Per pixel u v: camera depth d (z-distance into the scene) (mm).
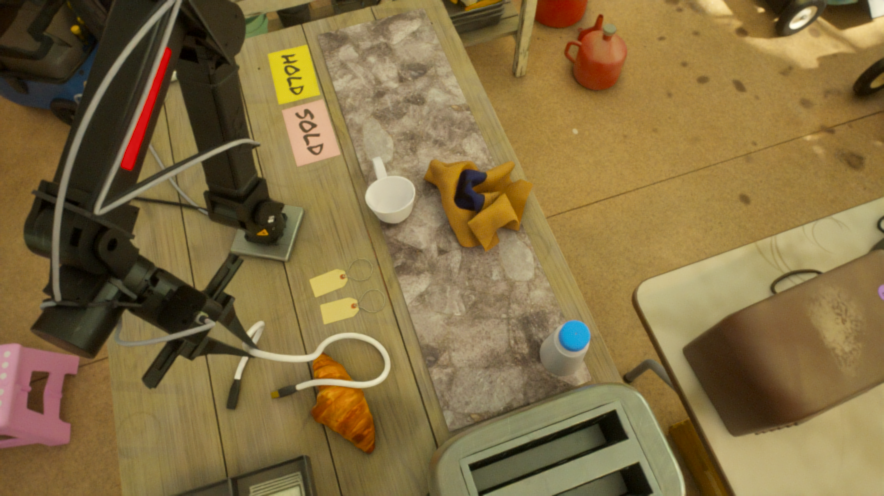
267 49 1047
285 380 791
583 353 720
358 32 1060
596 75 1945
